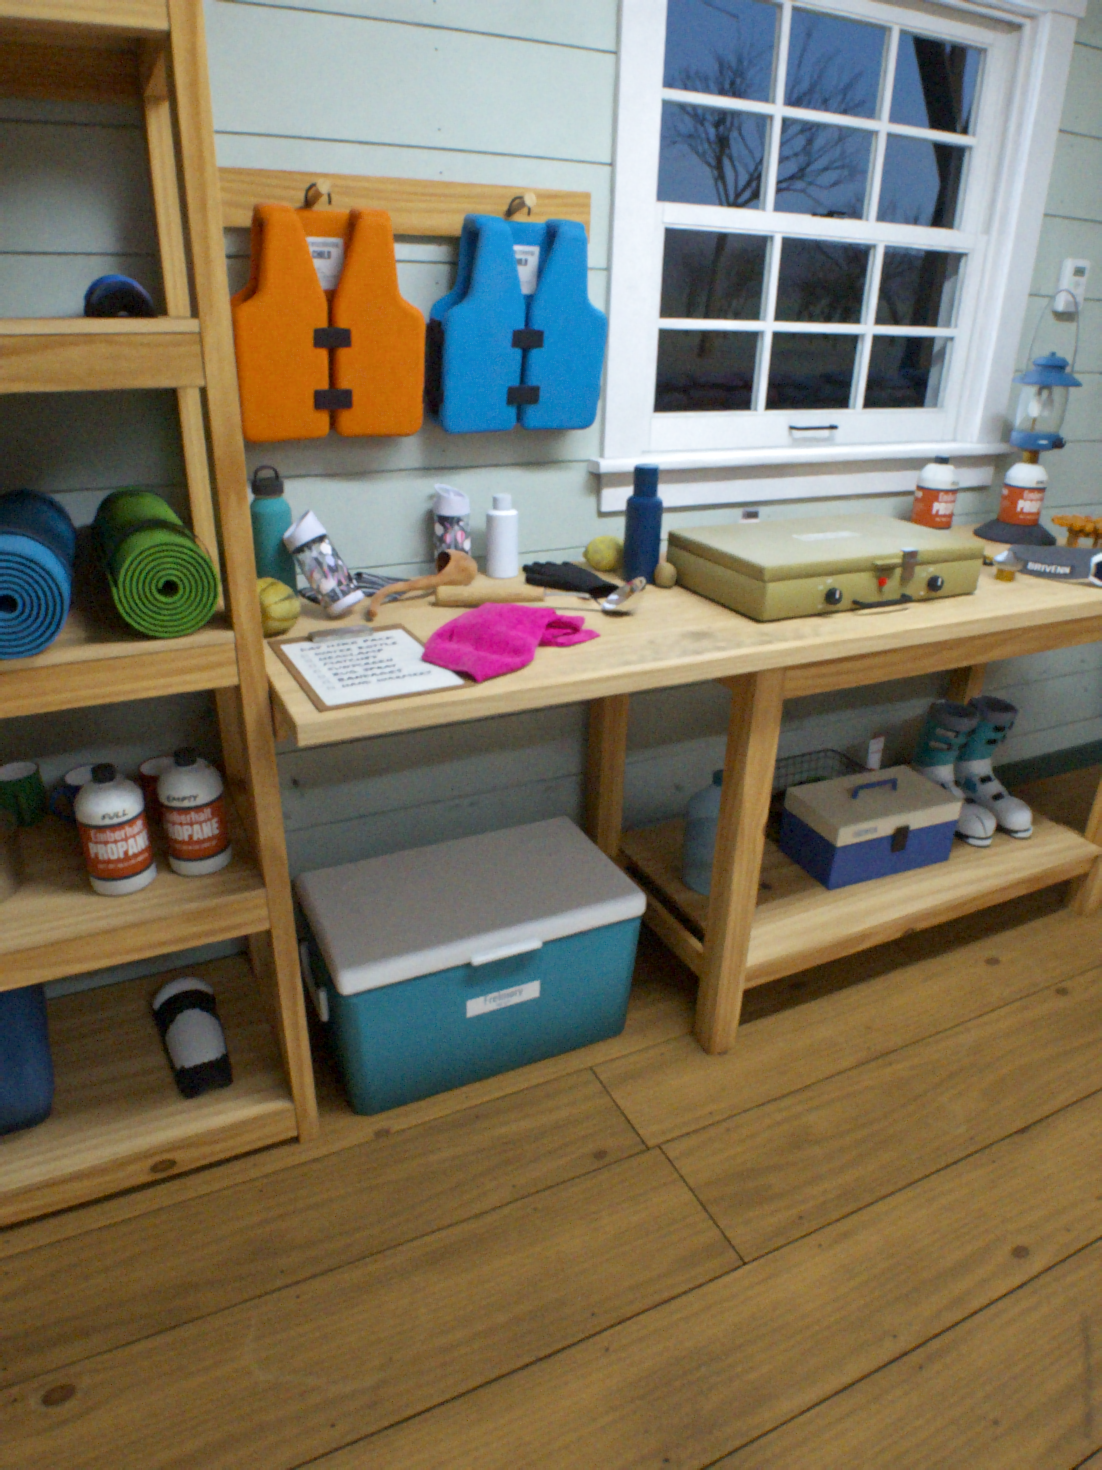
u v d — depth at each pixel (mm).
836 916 2044
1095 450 2647
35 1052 1502
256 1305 1421
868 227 2096
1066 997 2117
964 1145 1729
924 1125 1773
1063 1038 1994
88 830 1389
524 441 1896
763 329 2086
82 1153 1550
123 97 1349
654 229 1885
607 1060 1924
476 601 1680
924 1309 1433
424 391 1677
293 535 1566
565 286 1675
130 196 1449
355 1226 1555
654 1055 1936
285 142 1512
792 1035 1996
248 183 1495
